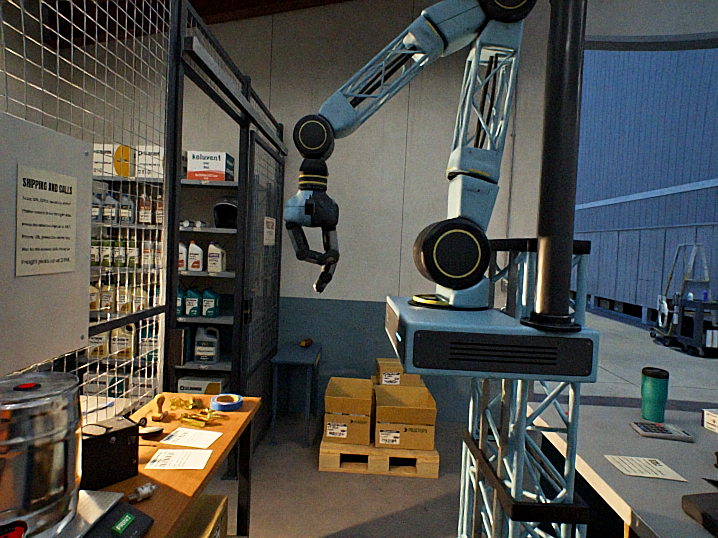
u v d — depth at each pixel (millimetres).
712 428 1544
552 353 688
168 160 1757
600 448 1343
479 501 968
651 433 1443
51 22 3848
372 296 3931
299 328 3962
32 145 1018
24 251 1005
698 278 7539
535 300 716
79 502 885
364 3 3851
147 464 1162
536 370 689
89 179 1232
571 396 784
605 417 1604
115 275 4015
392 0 3841
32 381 837
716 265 8325
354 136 3891
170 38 1741
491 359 688
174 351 1811
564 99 682
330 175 3910
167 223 1766
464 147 866
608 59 12473
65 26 3844
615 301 12044
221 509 1567
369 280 3927
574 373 689
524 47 3811
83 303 1231
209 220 3965
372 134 3884
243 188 2788
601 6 3775
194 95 3934
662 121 10032
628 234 11153
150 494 1009
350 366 3955
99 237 4009
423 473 2963
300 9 3874
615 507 1092
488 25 860
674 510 1046
